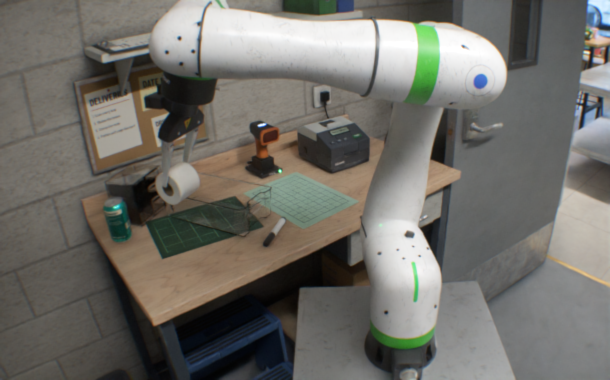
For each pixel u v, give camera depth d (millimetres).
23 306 1347
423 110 893
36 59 1161
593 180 3501
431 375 909
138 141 1445
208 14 626
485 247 2090
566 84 2026
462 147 1724
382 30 655
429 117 903
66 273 1426
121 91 1335
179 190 900
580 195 3288
